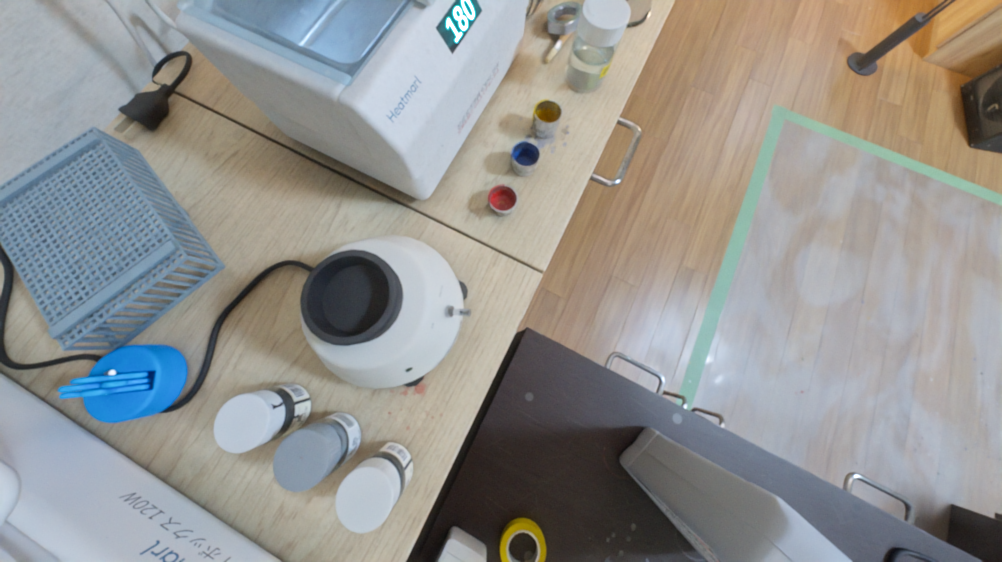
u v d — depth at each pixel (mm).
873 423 947
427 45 189
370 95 171
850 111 1233
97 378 194
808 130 1210
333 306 173
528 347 417
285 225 268
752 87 1260
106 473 192
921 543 364
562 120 296
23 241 214
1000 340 1012
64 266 210
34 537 151
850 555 361
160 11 316
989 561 795
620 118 369
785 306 1035
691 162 1171
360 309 173
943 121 1224
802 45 1316
